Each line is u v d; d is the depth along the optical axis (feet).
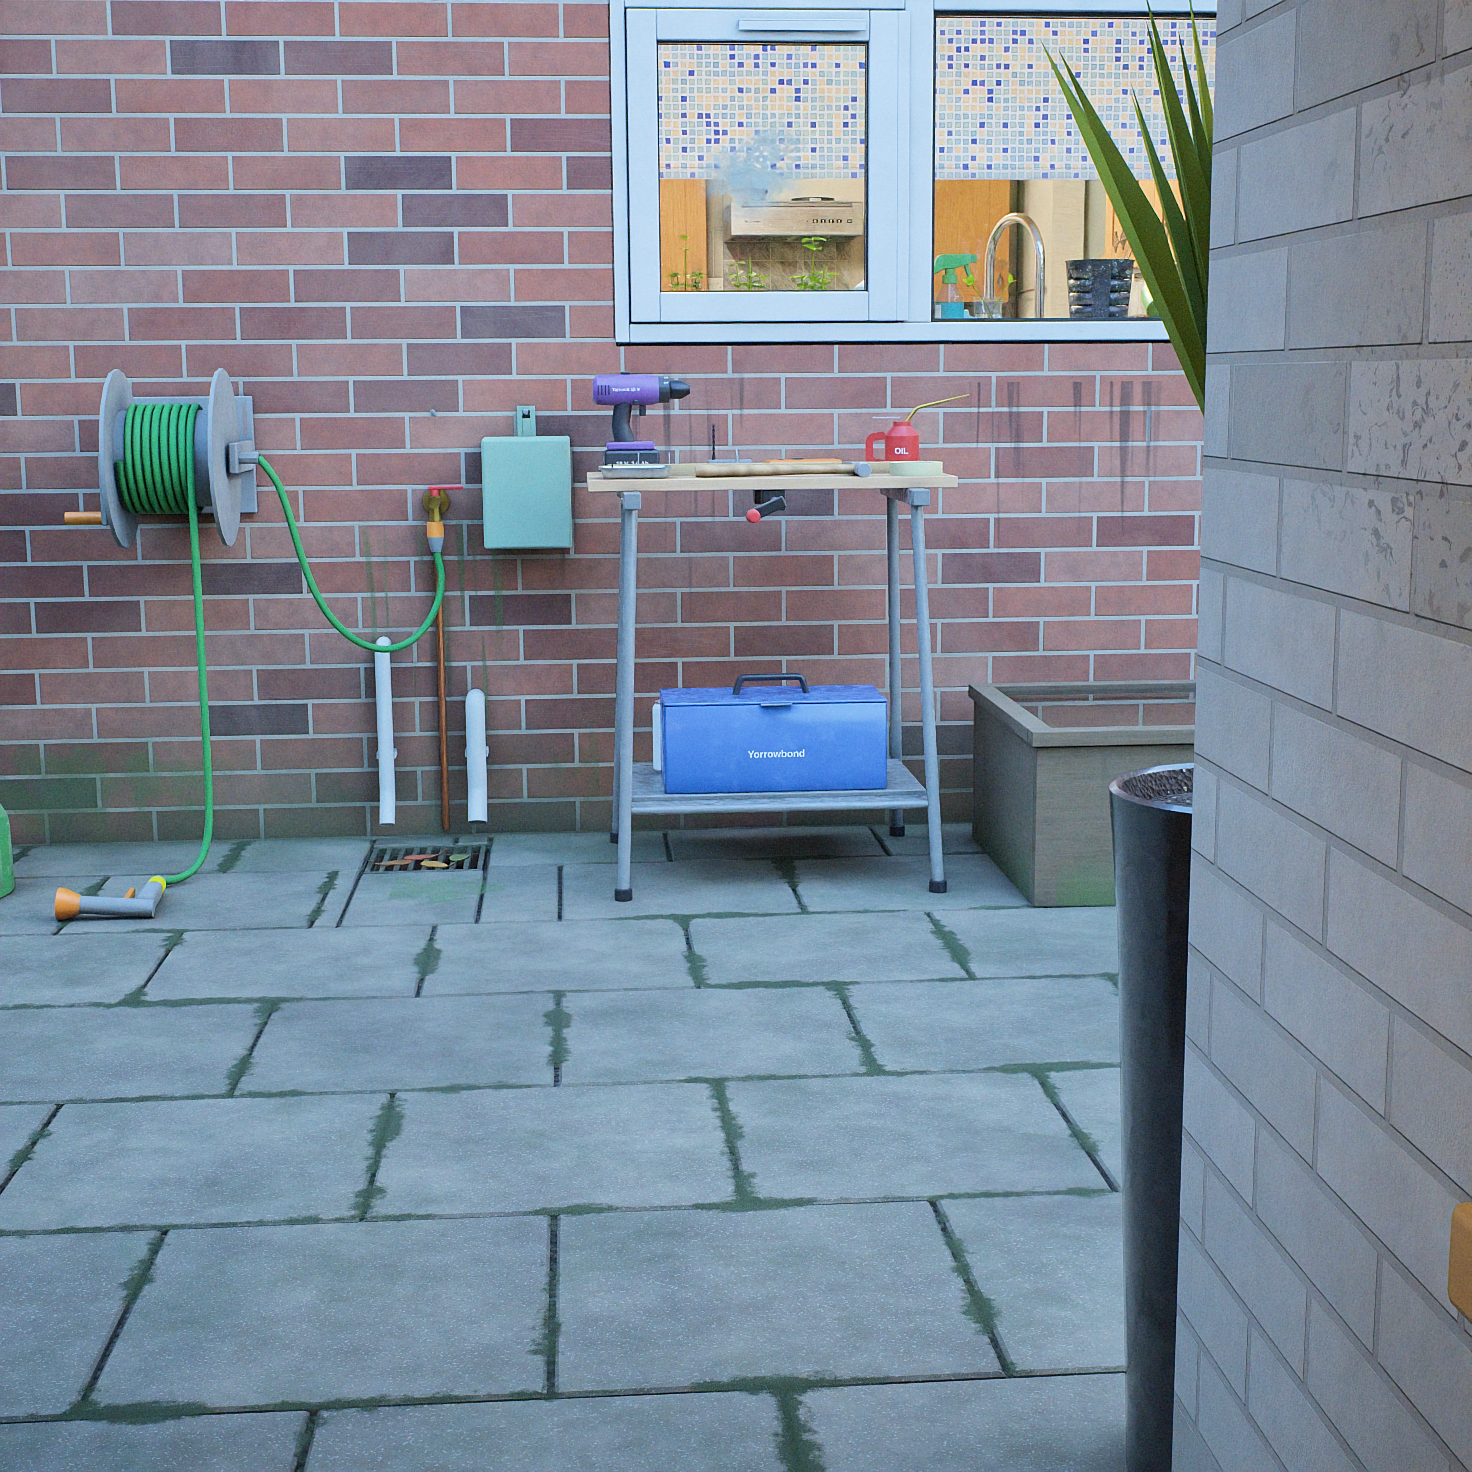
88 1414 6.440
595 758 14.658
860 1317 7.084
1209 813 5.086
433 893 13.015
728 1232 7.799
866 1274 7.426
